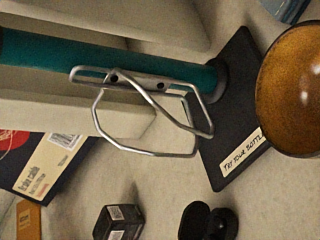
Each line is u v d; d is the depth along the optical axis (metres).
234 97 0.575
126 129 0.763
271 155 0.537
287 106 0.469
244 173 0.572
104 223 0.745
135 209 0.771
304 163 0.496
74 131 0.731
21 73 0.703
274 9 0.513
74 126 0.720
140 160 0.789
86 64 0.501
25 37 0.467
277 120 0.461
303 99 0.470
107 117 0.723
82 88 0.745
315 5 0.502
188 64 0.574
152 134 0.763
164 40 0.618
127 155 0.830
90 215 0.939
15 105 0.645
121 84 0.534
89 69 0.493
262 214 0.541
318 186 0.478
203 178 0.640
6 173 1.004
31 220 1.234
